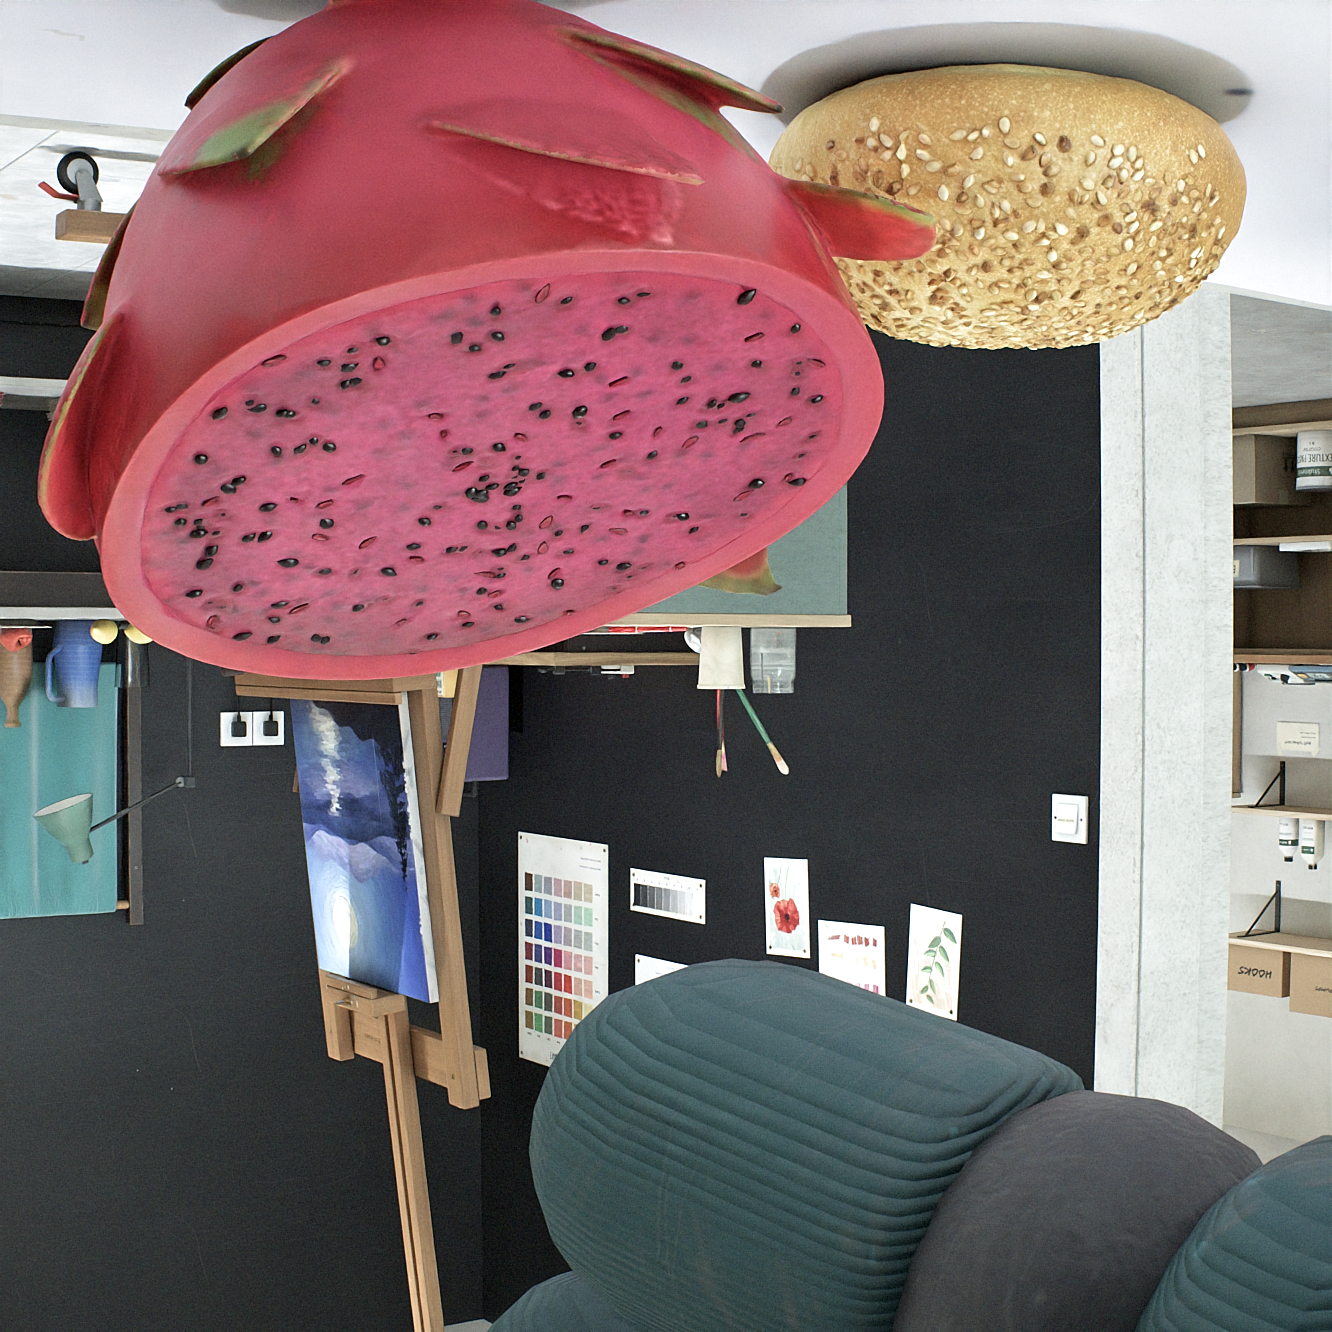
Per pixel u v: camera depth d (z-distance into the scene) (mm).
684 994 71
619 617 275
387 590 253
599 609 273
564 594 266
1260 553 7209
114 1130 5018
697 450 243
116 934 5022
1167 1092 3696
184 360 207
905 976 4175
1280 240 410
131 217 233
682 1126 67
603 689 5083
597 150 202
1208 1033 3802
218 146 208
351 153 208
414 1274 3472
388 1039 3443
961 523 4035
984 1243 60
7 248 4243
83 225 3376
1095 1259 58
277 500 228
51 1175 4925
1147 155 281
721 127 227
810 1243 63
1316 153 336
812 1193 63
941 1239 61
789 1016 69
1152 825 3657
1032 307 294
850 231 231
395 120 210
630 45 221
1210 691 3786
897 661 4193
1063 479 3806
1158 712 3661
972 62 288
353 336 205
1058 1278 58
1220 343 3796
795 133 298
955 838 4054
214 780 5166
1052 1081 67
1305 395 6793
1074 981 3786
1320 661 6814
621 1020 71
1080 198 281
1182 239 291
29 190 3687
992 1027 3966
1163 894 3677
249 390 209
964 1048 67
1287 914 7616
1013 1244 59
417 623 262
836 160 289
